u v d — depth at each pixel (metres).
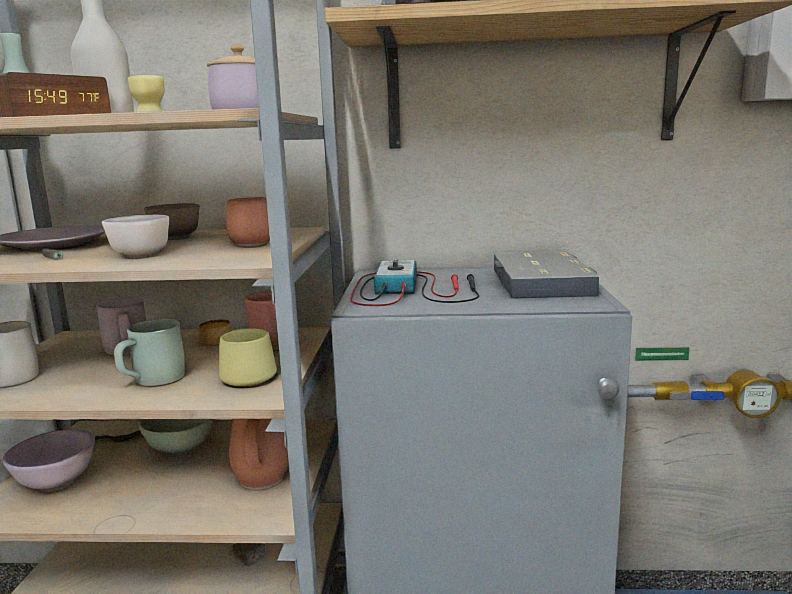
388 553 1.140
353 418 1.076
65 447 1.216
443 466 1.089
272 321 1.188
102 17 1.066
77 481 1.176
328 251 1.416
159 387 1.041
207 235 1.221
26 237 1.179
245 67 1.024
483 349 1.031
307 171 1.374
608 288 1.401
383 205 1.383
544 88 1.302
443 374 1.046
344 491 1.113
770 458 1.482
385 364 1.048
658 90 1.291
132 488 1.146
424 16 1.003
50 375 1.113
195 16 1.306
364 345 1.041
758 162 1.315
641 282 1.393
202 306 1.467
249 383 1.014
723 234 1.357
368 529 1.130
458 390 1.052
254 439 1.043
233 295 1.456
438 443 1.079
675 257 1.375
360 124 1.342
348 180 1.373
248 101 1.036
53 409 0.967
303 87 1.329
